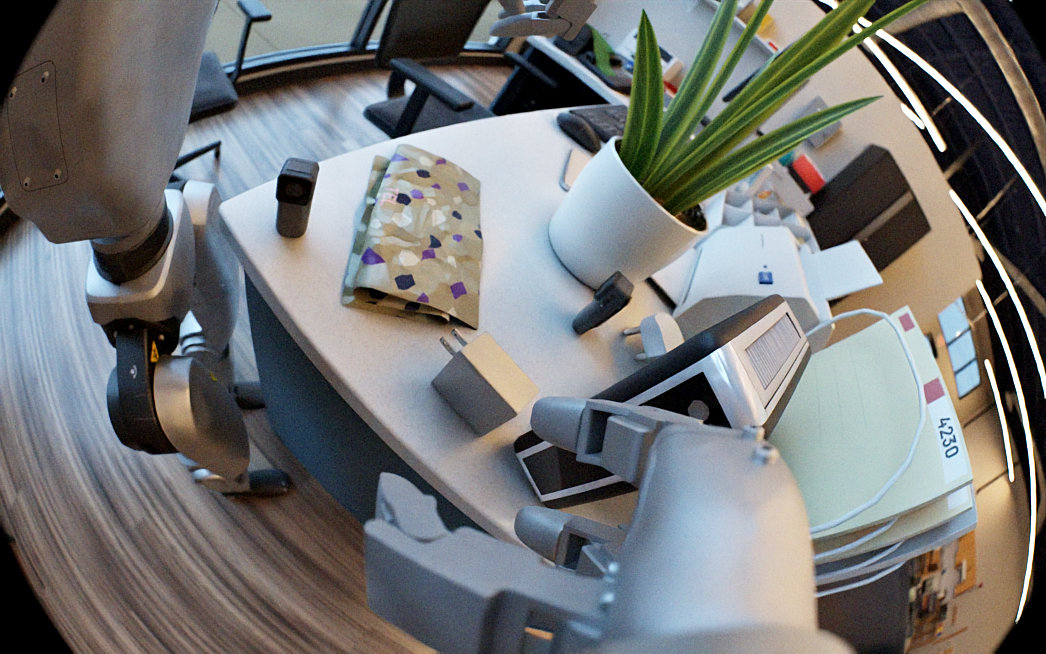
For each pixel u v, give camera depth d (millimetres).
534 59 1245
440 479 259
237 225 256
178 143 160
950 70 1895
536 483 273
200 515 559
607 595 54
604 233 397
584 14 200
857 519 170
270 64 1213
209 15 110
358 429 356
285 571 620
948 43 1616
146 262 187
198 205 297
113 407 166
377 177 371
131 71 60
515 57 1141
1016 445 2894
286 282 263
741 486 61
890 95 1644
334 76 1641
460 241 369
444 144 466
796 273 450
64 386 386
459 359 256
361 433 358
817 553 205
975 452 4590
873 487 178
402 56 918
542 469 264
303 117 1377
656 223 366
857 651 626
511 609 59
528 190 508
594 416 155
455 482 261
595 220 397
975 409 5333
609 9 2510
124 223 121
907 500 141
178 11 66
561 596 58
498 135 551
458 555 70
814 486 229
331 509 781
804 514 52
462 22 1003
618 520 313
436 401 288
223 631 413
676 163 389
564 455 245
